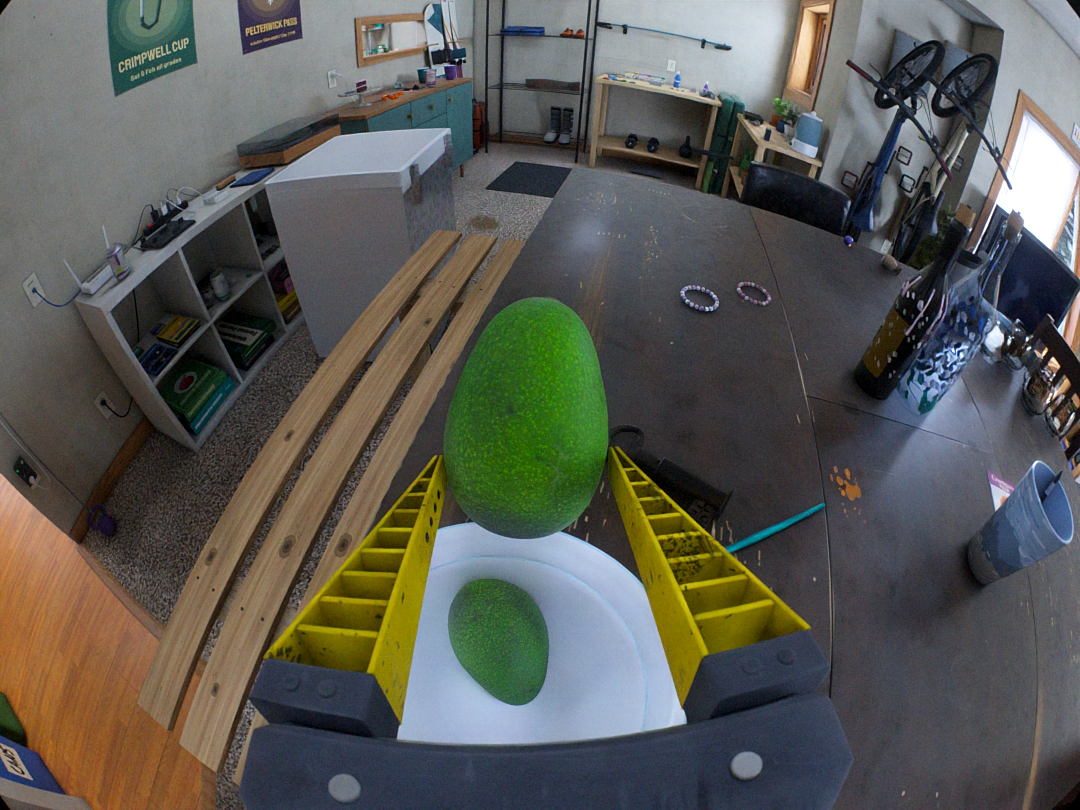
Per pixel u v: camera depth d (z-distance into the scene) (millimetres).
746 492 424
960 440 481
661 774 51
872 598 336
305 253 1401
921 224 1638
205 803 604
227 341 1672
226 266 1645
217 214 1251
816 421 493
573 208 840
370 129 1890
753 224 879
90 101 643
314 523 676
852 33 1372
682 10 2559
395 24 3154
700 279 687
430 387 892
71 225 818
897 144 1944
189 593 552
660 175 3512
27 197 558
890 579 348
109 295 902
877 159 1807
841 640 311
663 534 136
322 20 1577
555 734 263
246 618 547
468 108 2828
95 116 705
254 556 1204
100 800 394
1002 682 224
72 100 556
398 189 1205
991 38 780
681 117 3356
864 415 505
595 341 565
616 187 941
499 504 160
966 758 178
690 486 401
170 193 1258
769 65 2680
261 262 1581
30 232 631
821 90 1971
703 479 434
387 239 1348
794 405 509
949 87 1341
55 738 454
